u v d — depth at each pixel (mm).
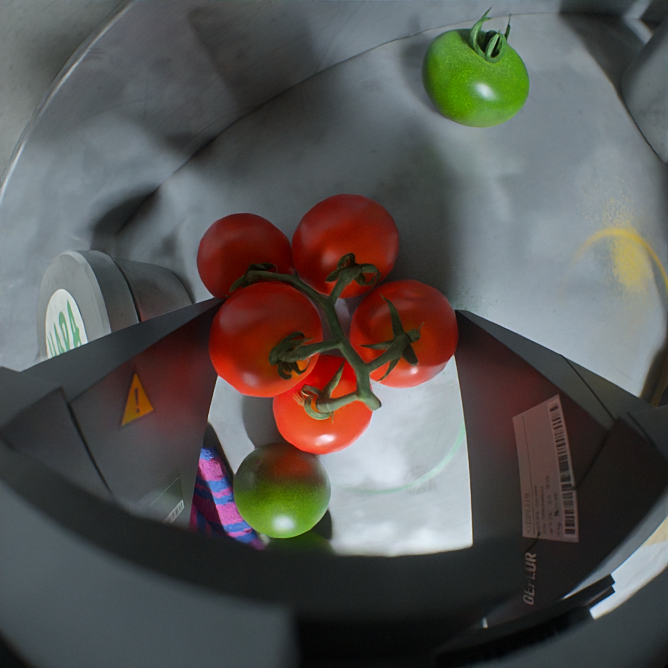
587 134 79
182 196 130
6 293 103
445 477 118
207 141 119
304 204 116
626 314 87
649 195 73
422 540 125
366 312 89
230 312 73
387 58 96
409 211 107
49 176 71
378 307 86
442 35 60
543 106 83
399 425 120
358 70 101
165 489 53
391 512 127
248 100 105
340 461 129
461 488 117
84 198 99
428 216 106
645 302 83
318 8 64
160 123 90
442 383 113
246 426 138
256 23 63
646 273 80
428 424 117
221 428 142
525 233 97
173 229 134
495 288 103
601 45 57
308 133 111
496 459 60
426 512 123
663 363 81
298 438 92
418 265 110
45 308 90
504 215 98
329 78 104
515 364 58
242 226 86
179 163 124
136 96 69
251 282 89
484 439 68
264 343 71
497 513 53
